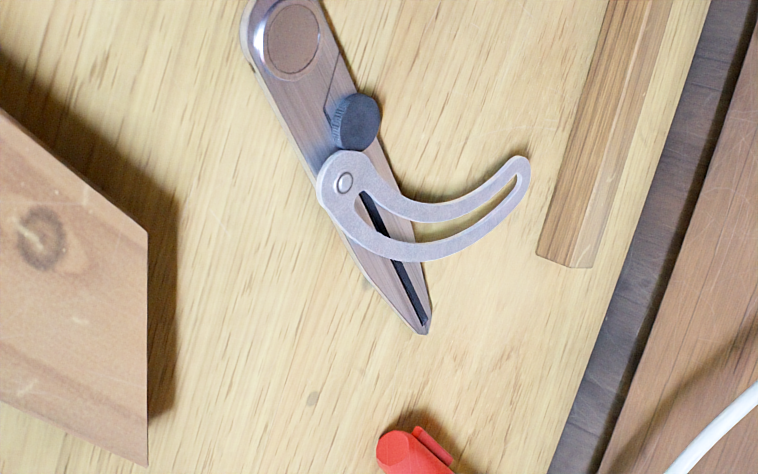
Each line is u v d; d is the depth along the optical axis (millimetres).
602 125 328
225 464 246
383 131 251
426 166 273
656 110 396
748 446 365
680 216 412
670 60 391
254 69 205
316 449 278
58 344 172
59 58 167
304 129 222
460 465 360
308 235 241
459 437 351
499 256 327
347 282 261
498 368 357
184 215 205
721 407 374
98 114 178
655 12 321
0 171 150
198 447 235
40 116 168
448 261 301
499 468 392
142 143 189
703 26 412
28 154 153
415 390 312
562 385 416
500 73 287
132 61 180
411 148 264
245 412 245
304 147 224
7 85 161
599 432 428
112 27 174
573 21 313
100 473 211
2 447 186
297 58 210
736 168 381
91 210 168
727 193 382
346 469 295
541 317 372
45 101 168
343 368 274
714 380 378
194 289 215
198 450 235
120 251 176
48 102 169
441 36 257
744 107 381
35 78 165
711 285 383
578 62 325
